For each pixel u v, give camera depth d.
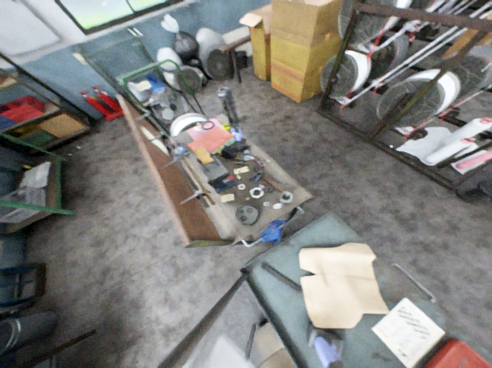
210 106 2.413
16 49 1.687
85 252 1.524
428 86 1.072
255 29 2.019
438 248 1.153
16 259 1.529
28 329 1.117
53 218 1.780
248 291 1.186
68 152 2.344
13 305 1.226
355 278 0.472
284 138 1.885
